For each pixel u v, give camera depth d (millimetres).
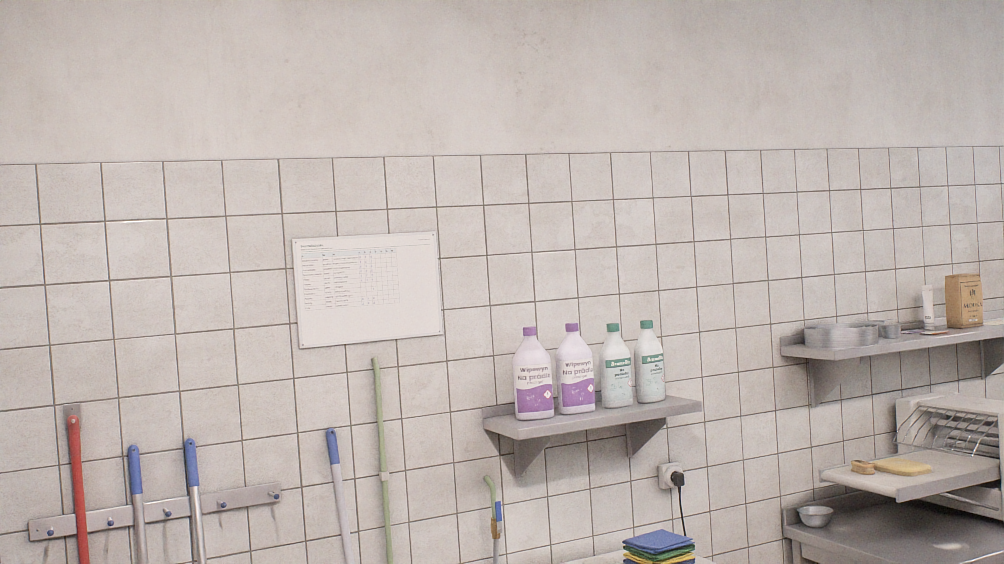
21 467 2385
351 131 2749
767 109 3375
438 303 2843
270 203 2647
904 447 3535
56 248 2422
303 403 2682
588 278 3064
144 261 2509
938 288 3714
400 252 2794
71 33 2443
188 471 2515
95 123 2466
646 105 3165
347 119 2744
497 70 2941
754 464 3337
